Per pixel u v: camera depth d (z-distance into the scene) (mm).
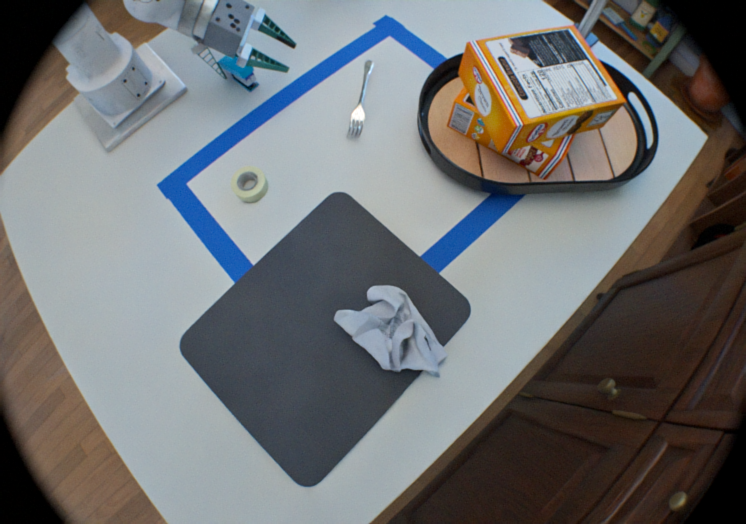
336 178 549
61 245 528
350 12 642
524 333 486
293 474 440
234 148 566
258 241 524
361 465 446
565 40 451
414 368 441
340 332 485
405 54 612
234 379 471
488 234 523
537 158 495
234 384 469
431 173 550
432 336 473
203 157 562
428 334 473
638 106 584
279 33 502
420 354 440
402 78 597
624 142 543
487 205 535
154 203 543
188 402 467
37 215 543
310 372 472
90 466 1077
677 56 1456
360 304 495
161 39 637
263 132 573
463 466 869
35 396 1134
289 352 479
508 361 477
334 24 633
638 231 523
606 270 508
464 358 479
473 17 637
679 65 1482
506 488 634
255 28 483
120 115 570
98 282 511
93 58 471
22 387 1141
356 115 571
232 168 556
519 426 815
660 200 536
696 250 750
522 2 650
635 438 464
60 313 499
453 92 567
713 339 478
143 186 552
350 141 566
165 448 451
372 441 454
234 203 541
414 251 518
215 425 459
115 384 473
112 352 484
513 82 430
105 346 487
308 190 545
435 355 459
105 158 568
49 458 1077
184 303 502
